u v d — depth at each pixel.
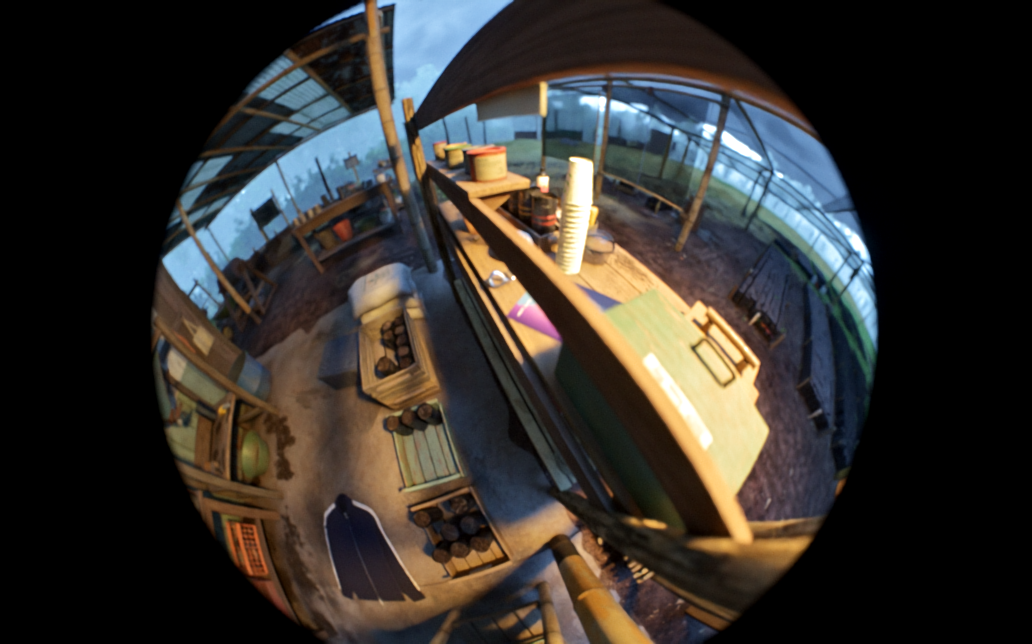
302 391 1.208
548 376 0.447
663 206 2.862
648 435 0.169
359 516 0.741
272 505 0.583
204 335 0.575
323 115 1.621
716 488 0.096
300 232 1.689
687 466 0.123
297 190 3.414
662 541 0.123
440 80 0.232
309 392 1.207
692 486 0.117
